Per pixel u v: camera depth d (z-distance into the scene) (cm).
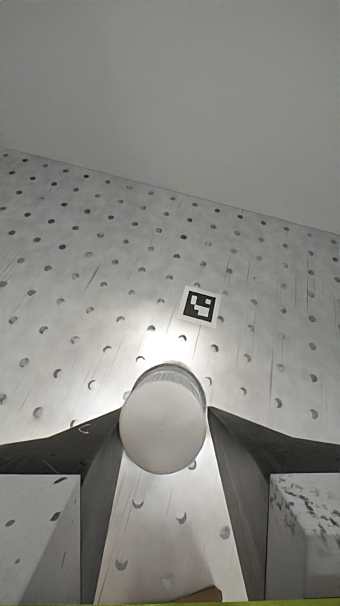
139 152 43.4
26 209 42.8
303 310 37.4
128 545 22.7
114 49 31.4
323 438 28.7
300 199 42.5
